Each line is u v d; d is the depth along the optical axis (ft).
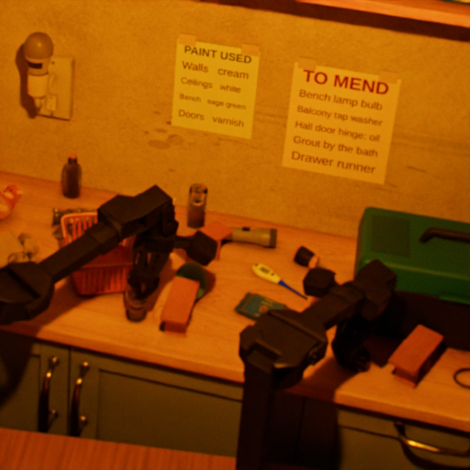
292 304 6.506
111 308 6.346
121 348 6.068
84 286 6.358
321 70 6.790
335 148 6.980
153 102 7.168
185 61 6.983
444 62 6.596
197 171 7.297
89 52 7.132
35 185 7.505
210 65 6.953
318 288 5.838
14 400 6.534
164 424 6.336
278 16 6.727
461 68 6.586
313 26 6.700
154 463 5.939
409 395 5.859
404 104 6.763
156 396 6.267
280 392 6.016
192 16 6.861
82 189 7.503
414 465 6.034
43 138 7.477
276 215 7.290
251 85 6.942
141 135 7.288
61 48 7.169
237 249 6.985
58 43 7.159
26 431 6.084
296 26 6.726
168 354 6.018
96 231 5.588
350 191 7.090
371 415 5.935
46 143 7.488
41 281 5.289
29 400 6.506
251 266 6.827
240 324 6.300
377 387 5.898
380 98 6.772
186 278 6.410
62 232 6.999
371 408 5.834
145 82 7.123
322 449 6.105
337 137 6.946
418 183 6.954
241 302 6.438
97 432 6.481
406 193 7.002
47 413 6.286
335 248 7.077
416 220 6.530
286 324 4.901
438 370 6.061
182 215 7.299
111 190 7.516
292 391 5.911
